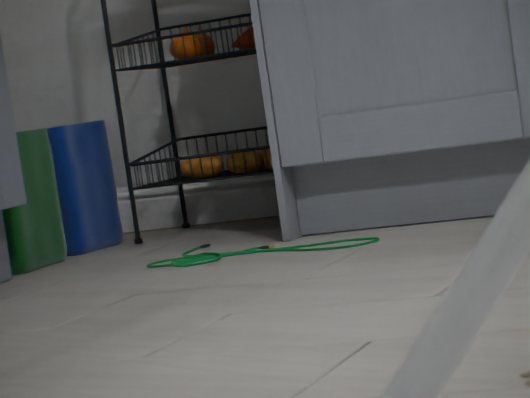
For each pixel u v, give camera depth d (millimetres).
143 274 2821
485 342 1634
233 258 2884
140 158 3542
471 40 2899
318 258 2674
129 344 1980
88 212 3465
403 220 3043
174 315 2203
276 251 2900
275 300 2209
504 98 2879
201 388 1600
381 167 3047
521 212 806
